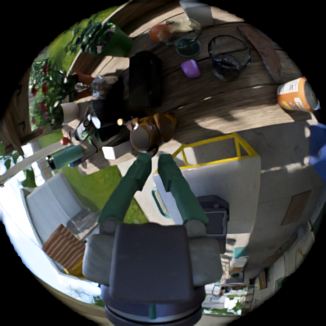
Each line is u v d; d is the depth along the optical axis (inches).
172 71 8.78
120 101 12.24
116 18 3.82
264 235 46.58
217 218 15.41
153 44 7.38
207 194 19.64
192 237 2.62
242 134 33.94
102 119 9.78
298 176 25.13
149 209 81.54
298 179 25.43
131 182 4.17
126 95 12.16
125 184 4.07
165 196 24.67
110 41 5.28
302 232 22.66
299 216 27.73
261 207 41.44
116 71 10.74
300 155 22.03
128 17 4.31
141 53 6.41
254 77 5.58
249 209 16.78
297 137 20.69
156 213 80.19
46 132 19.95
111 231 2.54
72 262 21.85
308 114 3.38
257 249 54.57
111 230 2.56
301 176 23.97
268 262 54.80
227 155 40.41
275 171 31.88
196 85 8.64
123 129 14.94
